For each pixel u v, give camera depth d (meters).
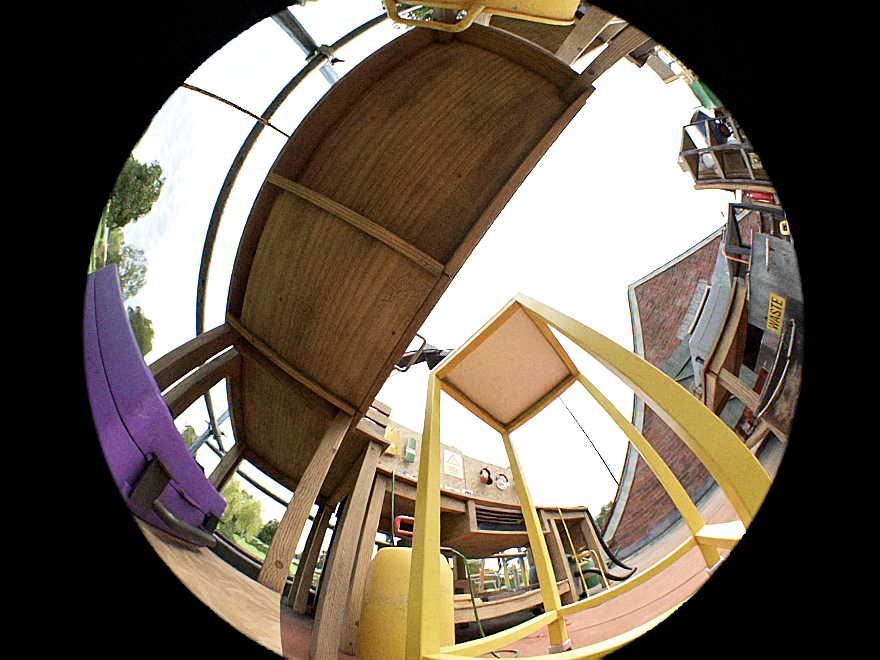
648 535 0.826
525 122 0.353
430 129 0.373
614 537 1.245
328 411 0.548
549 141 0.295
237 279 0.405
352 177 0.416
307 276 0.403
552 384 0.656
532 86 0.289
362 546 0.401
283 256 0.383
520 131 0.367
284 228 0.360
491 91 0.313
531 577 0.649
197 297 0.362
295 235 0.369
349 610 0.160
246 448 0.735
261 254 0.376
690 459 1.001
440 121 0.363
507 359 0.619
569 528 1.031
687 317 1.912
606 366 0.209
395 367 0.530
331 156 0.386
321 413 0.533
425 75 0.288
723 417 0.695
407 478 0.735
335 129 0.352
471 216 0.462
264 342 0.458
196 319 0.388
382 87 0.301
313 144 0.347
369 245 0.387
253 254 0.424
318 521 0.700
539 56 0.174
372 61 0.197
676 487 0.147
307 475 0.308
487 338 0.567
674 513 0.723
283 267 0.392
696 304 1.754
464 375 0.636
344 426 0.482
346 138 0.368
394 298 0.425
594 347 0.226
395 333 0.452
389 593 0.189
